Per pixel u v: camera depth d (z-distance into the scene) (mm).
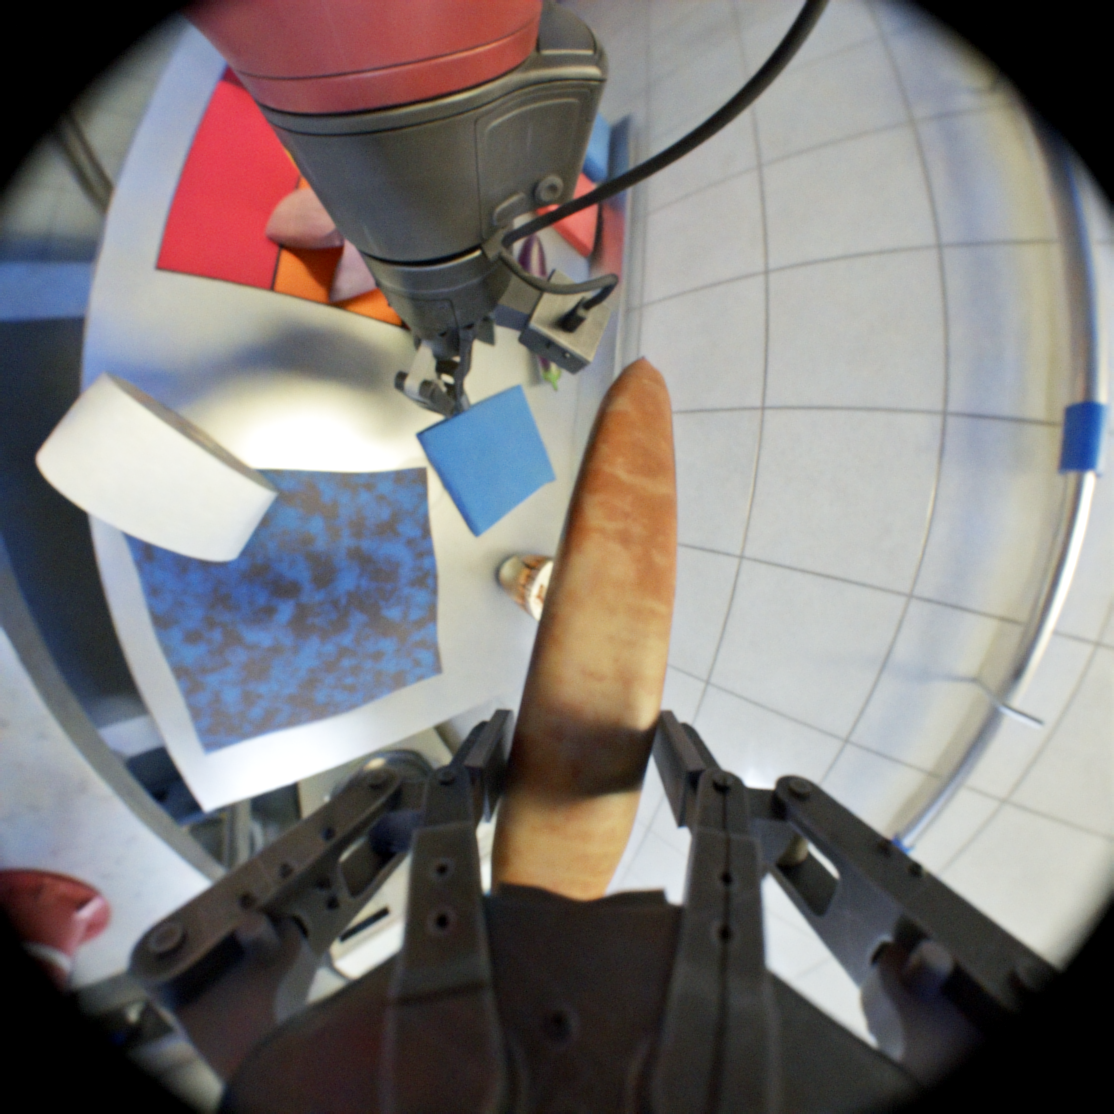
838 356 232
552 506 490
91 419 63
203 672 184
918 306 162
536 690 90
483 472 357
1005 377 120
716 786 56
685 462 387
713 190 275
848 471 246
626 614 99
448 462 320
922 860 160
